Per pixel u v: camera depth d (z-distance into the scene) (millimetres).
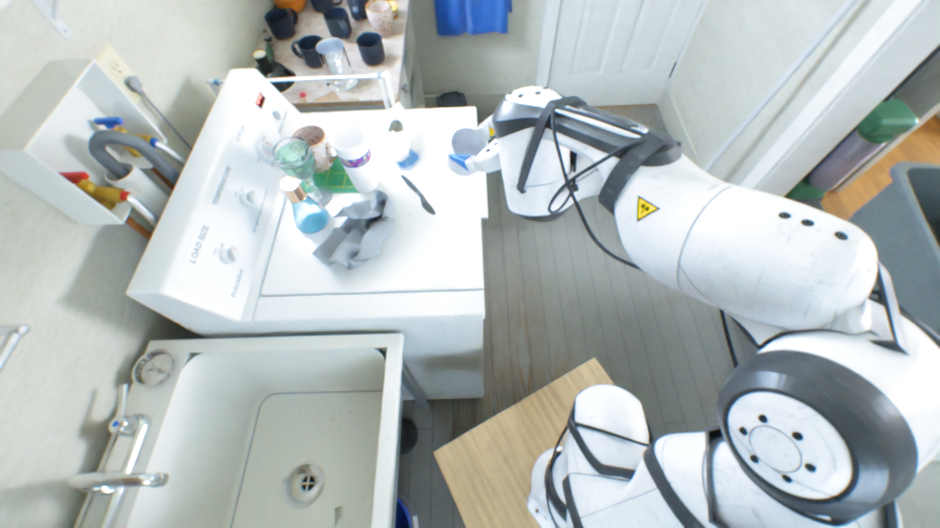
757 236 304
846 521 262
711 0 1964
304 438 1100
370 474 1048
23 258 690
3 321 658
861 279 278
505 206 2168
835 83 1294
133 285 749
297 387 1144
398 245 959
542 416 905
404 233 977
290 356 937
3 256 661
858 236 282
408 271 922
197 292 802
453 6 1919
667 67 2321
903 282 1041
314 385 1133
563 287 1907
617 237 2043
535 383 1682
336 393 1153
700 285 343
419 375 1298
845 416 233
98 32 843
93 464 803
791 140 1480
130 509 748
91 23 828
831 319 291
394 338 904
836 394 239
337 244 959
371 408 1133
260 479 1051
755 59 1675
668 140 372
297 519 1004
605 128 412
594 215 2119
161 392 858
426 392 1521
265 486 1042
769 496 302
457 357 1132
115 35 884
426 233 975
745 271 308
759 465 270
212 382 971
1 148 624
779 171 1593
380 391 1151
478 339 1001
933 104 1667
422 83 2381
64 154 761
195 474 903
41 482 707
